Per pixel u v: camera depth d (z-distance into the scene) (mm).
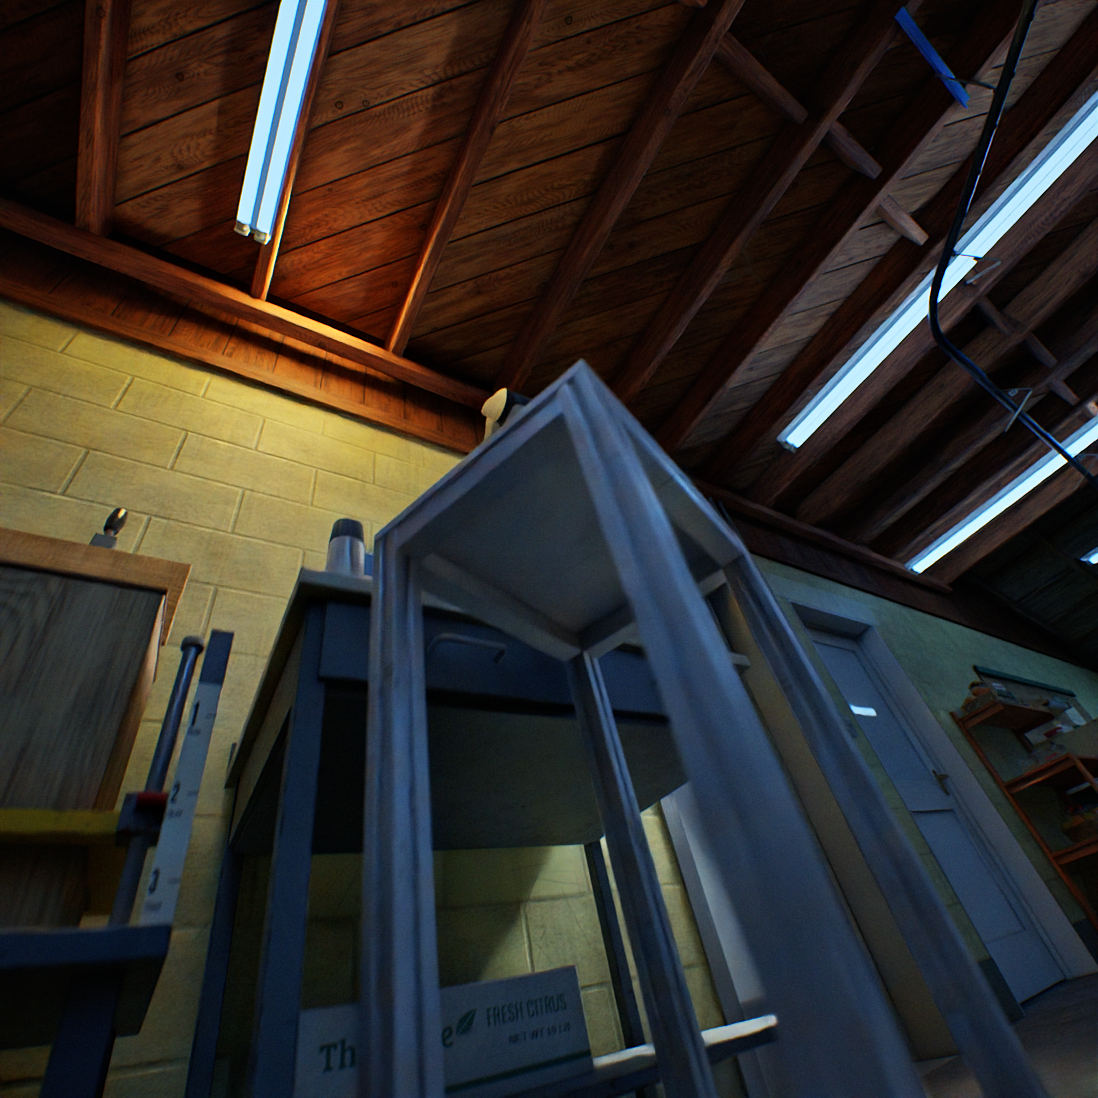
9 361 1592
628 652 1066
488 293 2800
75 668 693
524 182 2470
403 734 498
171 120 2068
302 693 690
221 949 946
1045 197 2865
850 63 2221
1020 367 3825
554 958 1301
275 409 2077
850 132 2570
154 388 1827
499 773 1007
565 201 2560
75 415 1594
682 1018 579
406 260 2612
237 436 1884
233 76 2017
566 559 771
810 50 2304
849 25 2262
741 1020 1421
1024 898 2781
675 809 1790
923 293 2766
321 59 1864
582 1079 672
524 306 2884
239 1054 920
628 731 983
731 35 2035
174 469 1658
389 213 2454
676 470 689
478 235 2595
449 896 1274
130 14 1829
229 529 1622
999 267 2999
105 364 1781
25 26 1797
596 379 574
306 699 688
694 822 2026
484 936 1255
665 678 344
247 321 2455
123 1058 845
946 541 4512
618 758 788
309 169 2276
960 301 3147
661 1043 574
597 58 2195
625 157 2378
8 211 1902
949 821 2980
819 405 3142
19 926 519
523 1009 763
